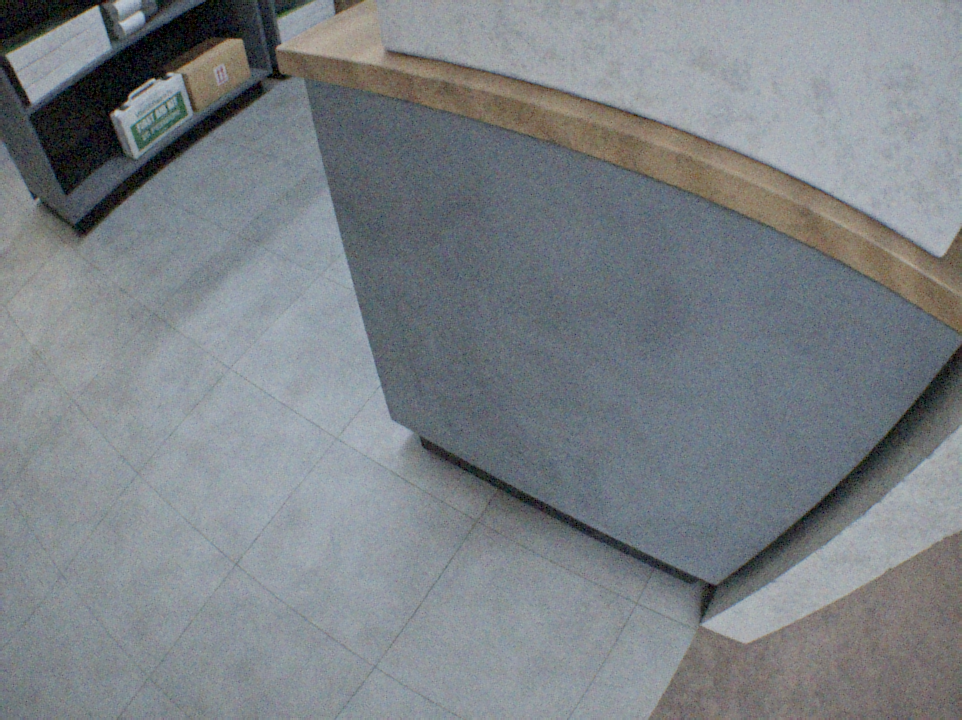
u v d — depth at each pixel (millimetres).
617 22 315
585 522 850
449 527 956
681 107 335
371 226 603
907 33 205
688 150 338
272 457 1042
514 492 968
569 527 947
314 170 1582
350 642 832
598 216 429
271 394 1128
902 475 364
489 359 664
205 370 1169
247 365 1174
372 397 1119
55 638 777
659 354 500
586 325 528
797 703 695
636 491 696
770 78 282
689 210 378
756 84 291
